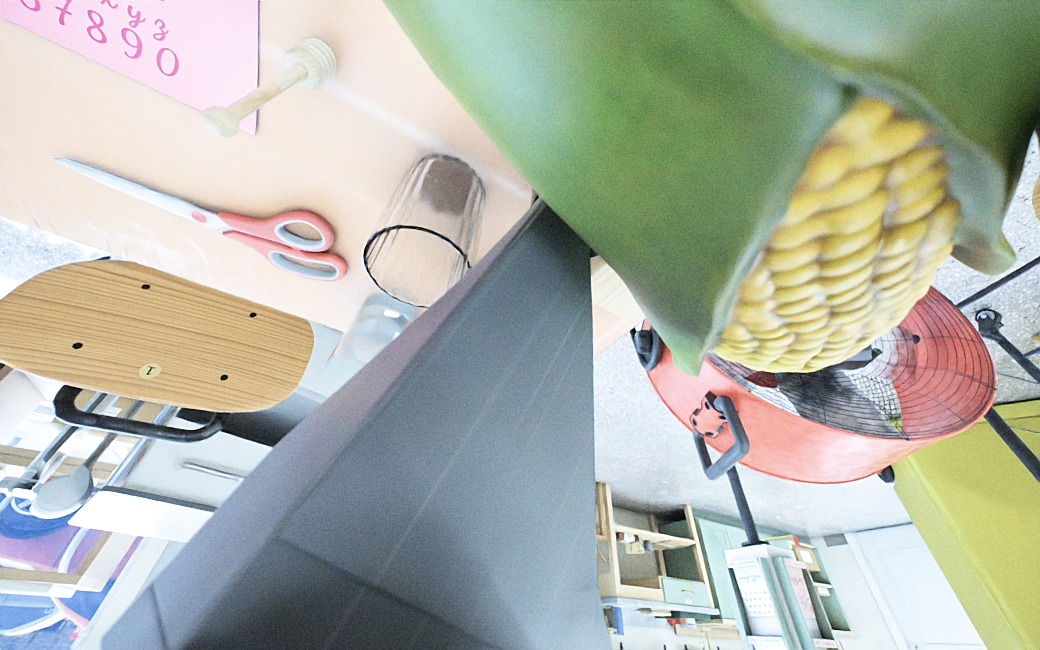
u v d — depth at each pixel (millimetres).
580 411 71
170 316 581
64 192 306
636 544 3153
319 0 206
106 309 548
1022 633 1476
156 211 317
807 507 3357
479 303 54
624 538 2986
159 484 638
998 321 1362
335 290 381
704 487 3061
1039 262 972
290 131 261
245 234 321
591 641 70
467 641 51
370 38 218
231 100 245
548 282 66
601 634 74
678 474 2858
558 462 66
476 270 59
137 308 567
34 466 631
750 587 1288
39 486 635
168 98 248
